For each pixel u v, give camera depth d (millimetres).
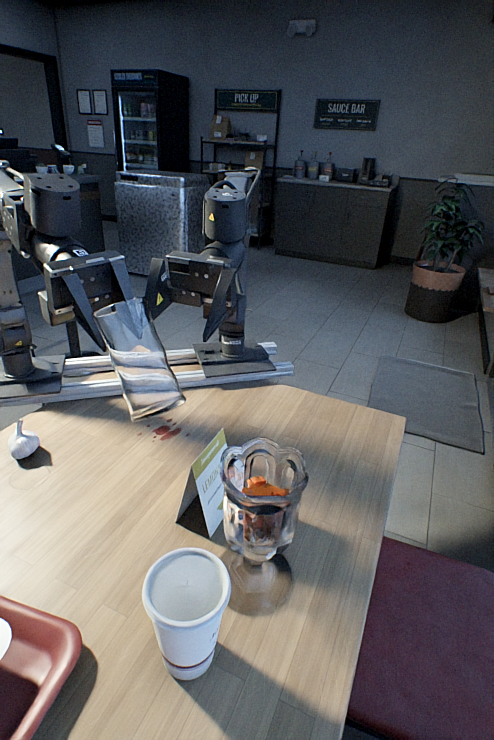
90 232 4274
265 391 1064
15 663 493
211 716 460
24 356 962
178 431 901
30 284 3781
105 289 575
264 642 531
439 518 1699
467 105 4453
